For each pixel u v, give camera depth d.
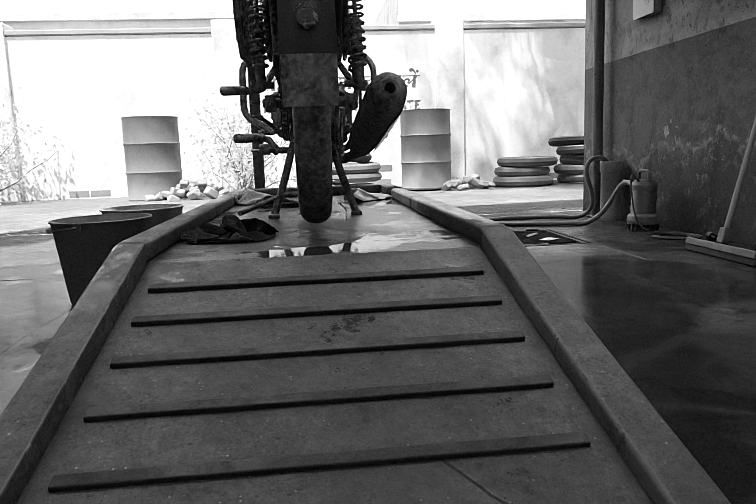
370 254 1.299
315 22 1.255
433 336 0.980
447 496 0.686
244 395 0.857
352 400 0.840
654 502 0.676
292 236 1.609
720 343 1.335
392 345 0.958
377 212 2.176
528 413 0.817
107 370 0.915
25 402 0.792
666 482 0.665
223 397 0.853
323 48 1.261
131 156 6.599
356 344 0.960
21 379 1.266
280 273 1.217
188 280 1.191
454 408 0.828
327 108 1.328
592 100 3.944
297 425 0.798
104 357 0.947
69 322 0.970
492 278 1.190
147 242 1.281
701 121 2.858
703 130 2.847
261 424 0.801
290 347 0.953
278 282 1.163
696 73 2.877
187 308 1.088
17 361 1.382
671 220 3.138
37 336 1.578
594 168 3.751
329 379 0.890
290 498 0.685
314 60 1.252
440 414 0.817
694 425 0.953
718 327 1.454
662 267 2.175
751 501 0.748
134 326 1.031
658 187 3.241
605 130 3.791
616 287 1.890
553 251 2.588
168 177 6.691
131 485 0.703
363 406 0.833
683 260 2.293
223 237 1.567
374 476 0.715
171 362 0.926
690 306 1.648
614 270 2.152
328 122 1.339
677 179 3.069
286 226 1.842
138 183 6.619
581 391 0.852
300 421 0.805
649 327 1.468
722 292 1.786
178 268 1.241
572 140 7.045
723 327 1.453
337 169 2.123
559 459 0.738
